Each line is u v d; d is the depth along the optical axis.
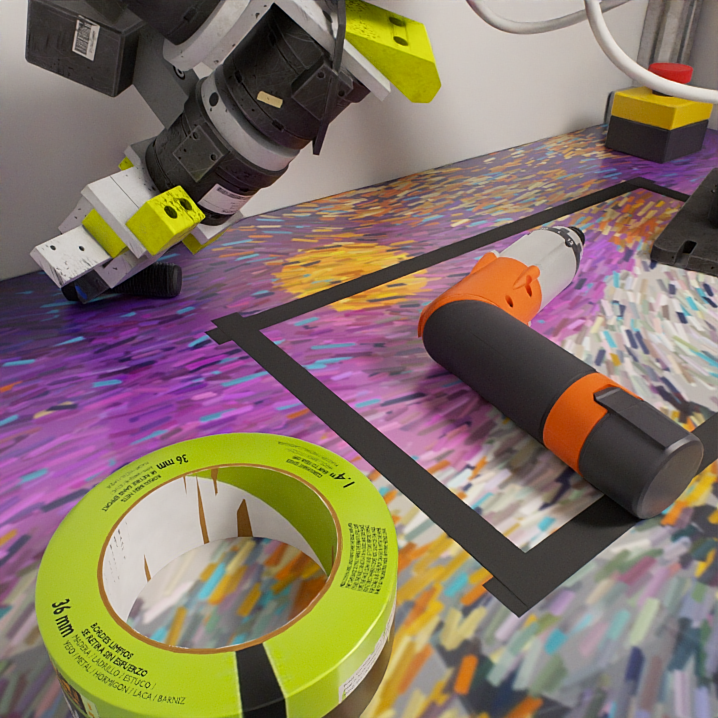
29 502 0.303
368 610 0.213
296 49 0.315
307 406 0.358
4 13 0.409
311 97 0.321
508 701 0.229
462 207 0.588
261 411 0.355
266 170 0.363
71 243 0.339
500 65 0.664
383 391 0.370
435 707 0.227
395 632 0.250
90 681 0.194
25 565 0.275
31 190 0.461
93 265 0.342
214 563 0.275
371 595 0.217
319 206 0.589
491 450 0.331
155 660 0.199
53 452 0.330
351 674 0.206
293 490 0.264
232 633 0.249
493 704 0.228
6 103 0.430
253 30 0.334
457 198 0.605
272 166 0.363
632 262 0.500
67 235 0.339
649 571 0.273
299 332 0.420
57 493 0.307
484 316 0.350
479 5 0.436
